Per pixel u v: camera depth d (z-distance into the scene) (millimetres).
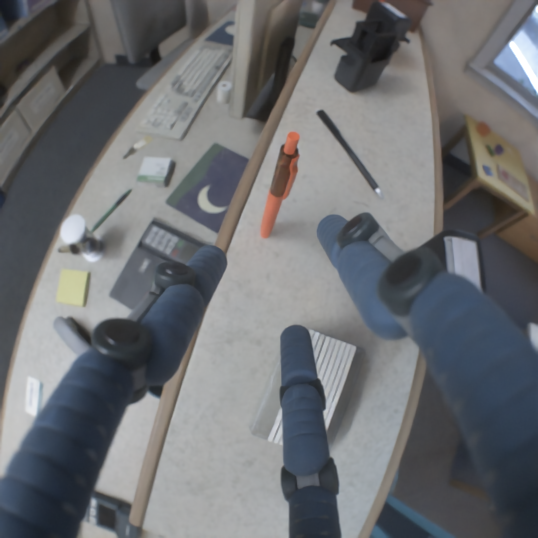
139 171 642
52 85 1329
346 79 364
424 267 52
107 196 637
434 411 1313
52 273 565
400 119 382
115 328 63
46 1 848
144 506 202
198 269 110
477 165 1197
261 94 771
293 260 294
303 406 101
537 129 1172
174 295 89
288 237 300
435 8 879
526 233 1537
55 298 551
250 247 291
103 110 1578
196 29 1392
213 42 856
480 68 1051
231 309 272
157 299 89
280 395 119
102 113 1570
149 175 642
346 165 337
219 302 272
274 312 277
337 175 331
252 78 552
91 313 558
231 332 266
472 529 1081
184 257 583
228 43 859
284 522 215
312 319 279
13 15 779
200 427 237
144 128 689
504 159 1274
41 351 511
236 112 623
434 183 354
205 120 736
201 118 737
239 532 207
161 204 650
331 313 283
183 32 1422
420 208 336
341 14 478
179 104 726
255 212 303
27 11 781
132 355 59
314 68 390
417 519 556
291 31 600
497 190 1193
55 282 561
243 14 377
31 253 1259
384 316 60
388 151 356
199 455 228
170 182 668
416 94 413
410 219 329
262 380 257
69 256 583
